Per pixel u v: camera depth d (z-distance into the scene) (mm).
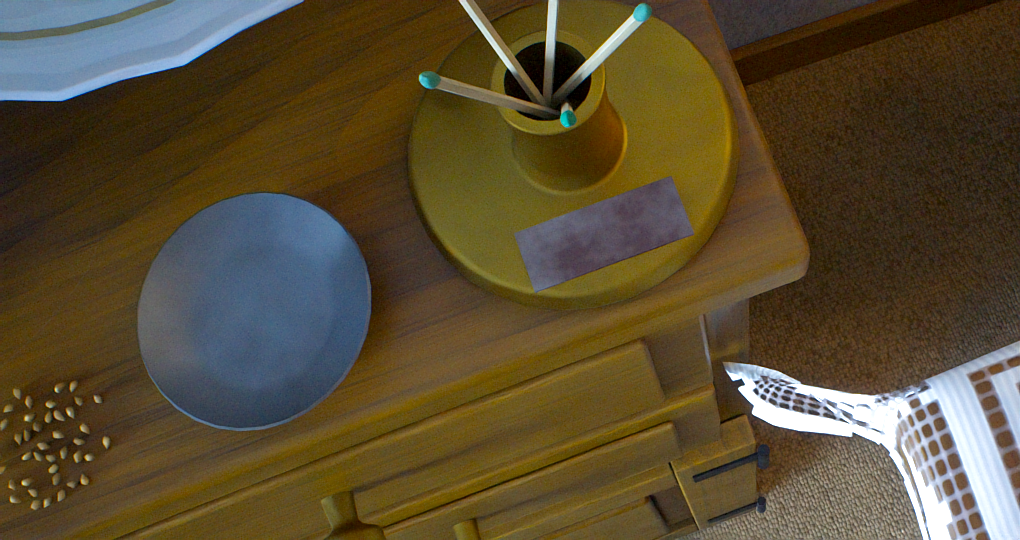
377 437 489
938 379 505
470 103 441
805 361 1279
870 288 1290
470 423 507
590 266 431
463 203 435
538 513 808
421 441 505
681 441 743
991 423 503
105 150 451
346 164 450
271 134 452
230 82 455
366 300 428
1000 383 498
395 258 445
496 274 432
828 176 1307
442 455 540
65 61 369
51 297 443
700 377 603
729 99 447
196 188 449
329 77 455
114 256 445
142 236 446
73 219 448
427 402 442
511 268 432
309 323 438
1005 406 495
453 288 443
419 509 654
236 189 449
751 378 603
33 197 449
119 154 451
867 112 1317
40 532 431
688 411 669
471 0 368
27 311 442
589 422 584
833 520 1256
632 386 549
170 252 432
